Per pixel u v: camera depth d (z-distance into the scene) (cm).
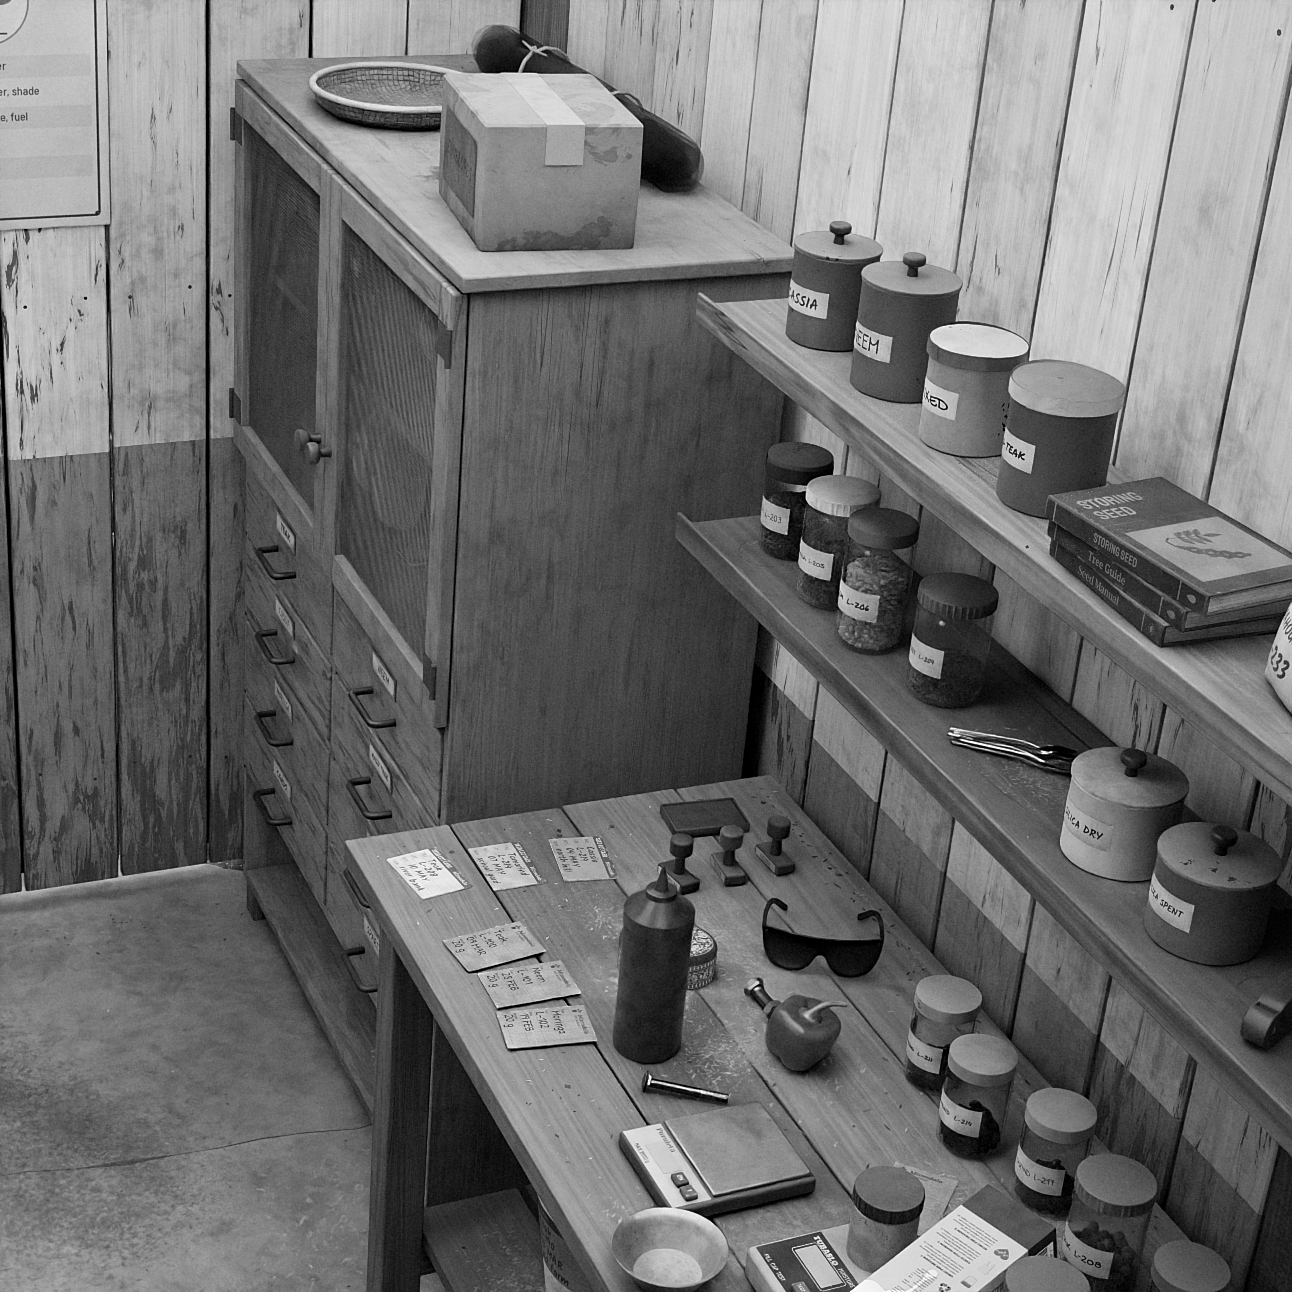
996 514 246.1
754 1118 265.9
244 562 422.7
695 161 331.8
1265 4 229.6
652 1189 256.2
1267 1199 252.2
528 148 298.4
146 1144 384.1
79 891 445.2
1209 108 239.1
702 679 337.3
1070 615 229.0
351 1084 401.6
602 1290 246.4
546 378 306.1
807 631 284.6
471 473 307.9
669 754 340.8
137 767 432.3
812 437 323.6
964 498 249.1
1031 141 268.1
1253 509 240.1
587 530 318.7
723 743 343.8
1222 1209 258.7
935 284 268.3
